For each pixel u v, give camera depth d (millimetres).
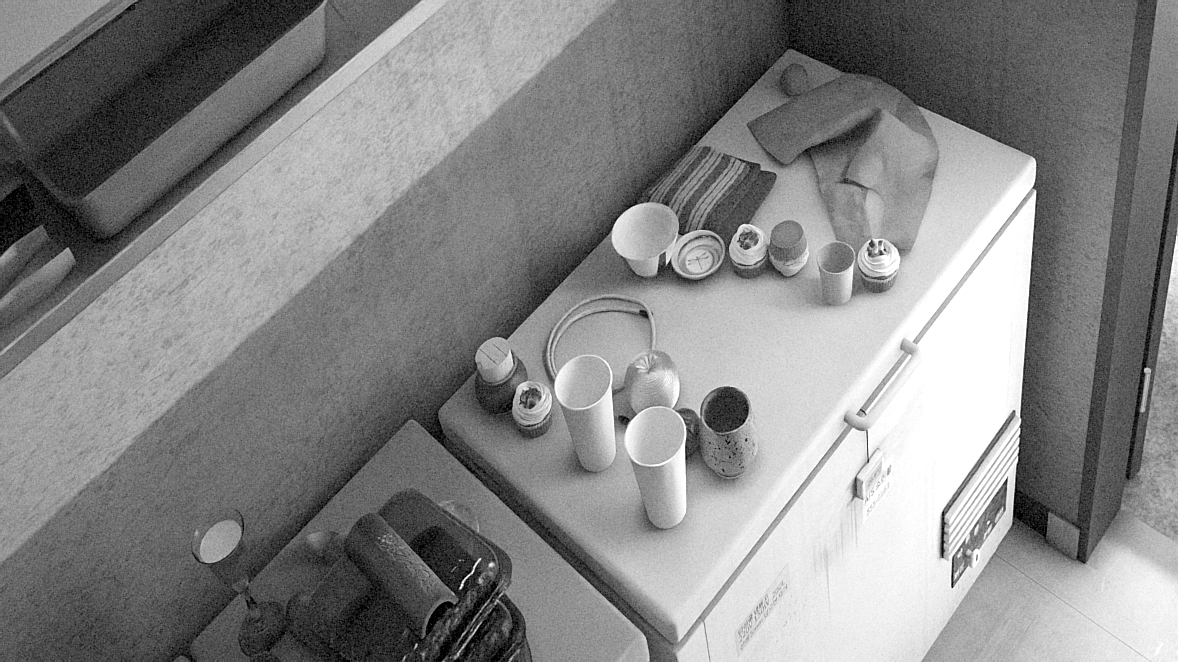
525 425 1854
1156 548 2519
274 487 1846
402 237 1874
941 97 2218
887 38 2250
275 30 1427
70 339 1524
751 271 1974
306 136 1685
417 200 1872
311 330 1801
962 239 1939
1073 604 2482
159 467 1682
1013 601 2514
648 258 1962
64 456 1570
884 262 1873
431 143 1856
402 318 1928
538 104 1998
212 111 1268
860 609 2083
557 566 1679
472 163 1932
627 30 2099
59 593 1630
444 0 1426
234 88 1278
